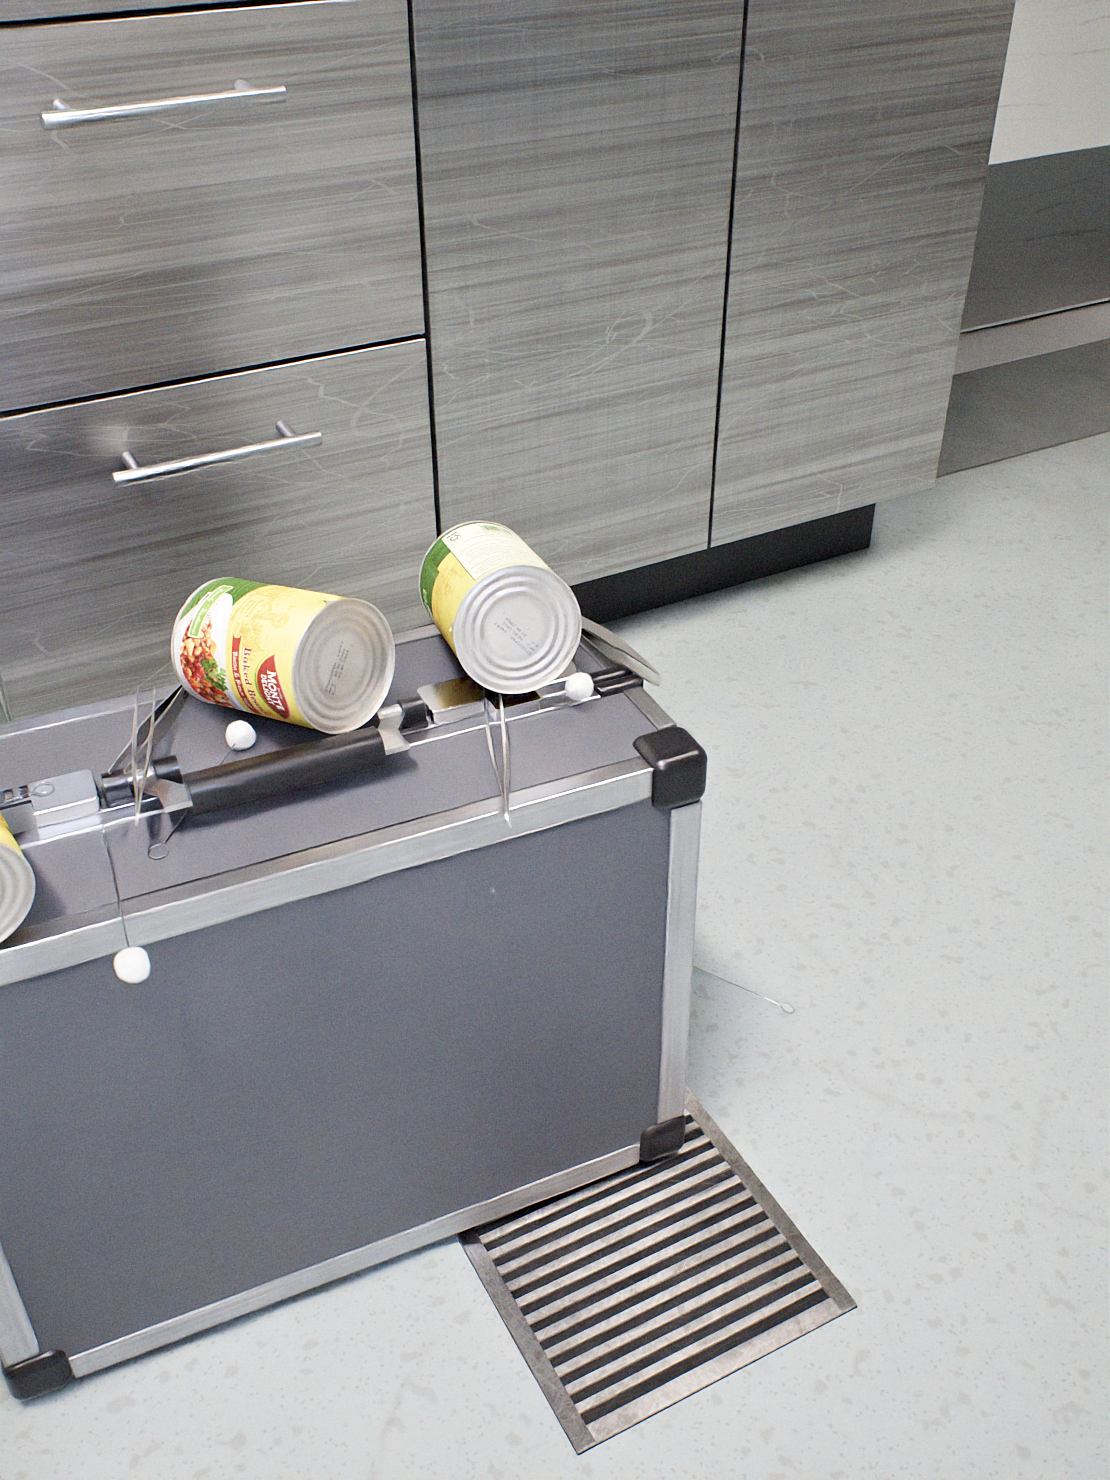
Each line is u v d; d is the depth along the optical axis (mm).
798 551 1654
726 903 1208
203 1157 805
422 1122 866
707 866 1246
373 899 757
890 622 1571
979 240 2171
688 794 807
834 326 1415
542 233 1214
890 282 1420
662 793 799
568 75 1152
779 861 1251
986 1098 1040
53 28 964
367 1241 904
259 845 742
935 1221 957
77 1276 813
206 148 1051
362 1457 830
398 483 1274
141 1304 847
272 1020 773
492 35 1106
